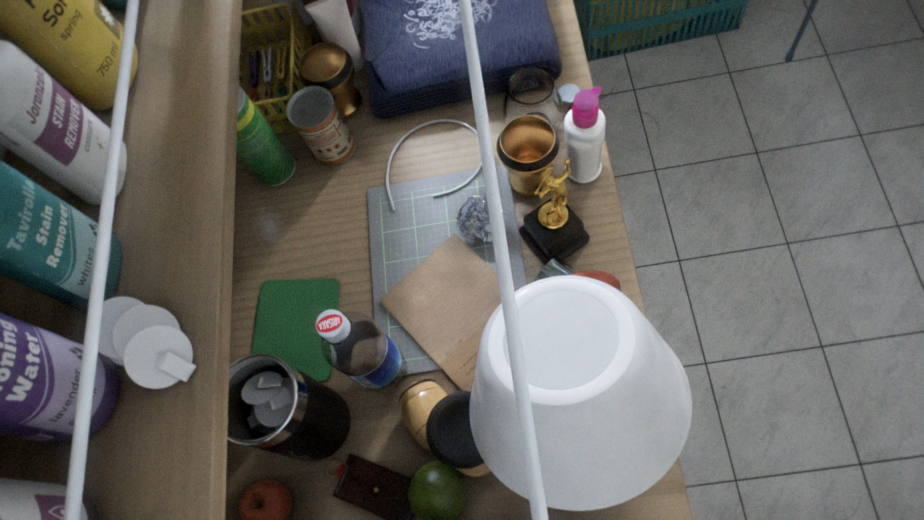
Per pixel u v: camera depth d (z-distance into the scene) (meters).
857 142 1.858
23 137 0.467
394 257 0.943
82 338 0.516
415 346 0.888
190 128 0.579
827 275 1.730
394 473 0.823
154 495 0.458
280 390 0.735
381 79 1.001
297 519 0.829
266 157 0.960
